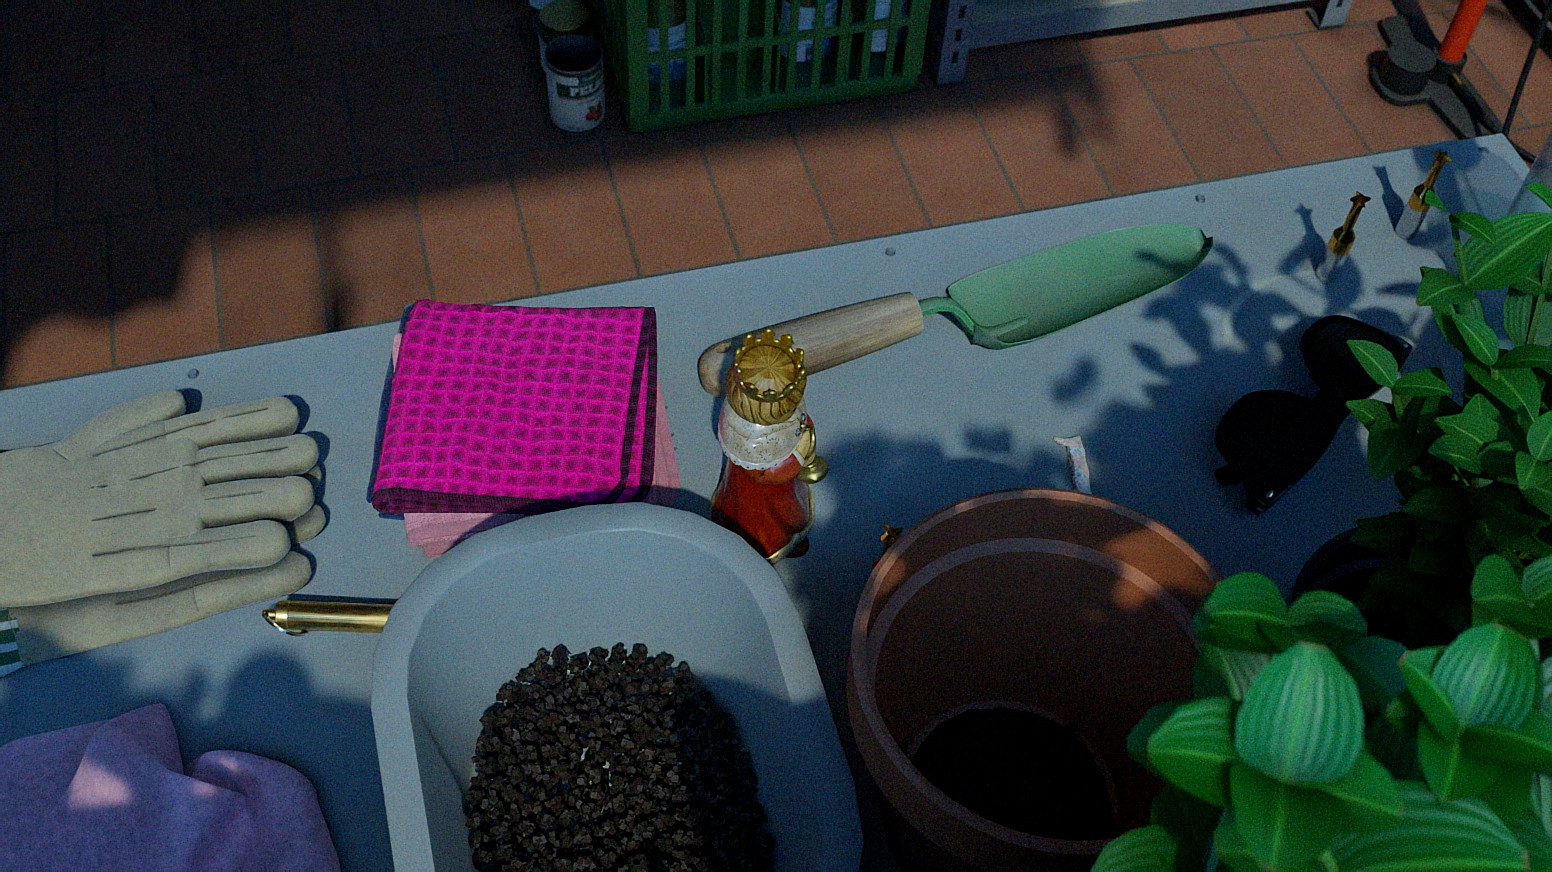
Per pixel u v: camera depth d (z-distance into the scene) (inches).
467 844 26.01
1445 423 21.90
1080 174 84.98
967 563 25.70
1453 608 23.77
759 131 85.98
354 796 27.39
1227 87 89.54
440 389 31.23
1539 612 12.12
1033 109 87.82
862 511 31.23
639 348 32.03
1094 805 27.10
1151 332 34.21
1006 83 88.99
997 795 27.00
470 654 27.04
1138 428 32.68
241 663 28.79
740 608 26.63
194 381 32.49
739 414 27.22
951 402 32.89
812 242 81.35
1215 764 9.22
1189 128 87.42
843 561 30.55
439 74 87.72
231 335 76.42
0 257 78.80
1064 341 33.97
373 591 29.77
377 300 78.04
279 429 30.84
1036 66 89.93
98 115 84.93
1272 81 89.99
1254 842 8.80
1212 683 11.78
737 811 26.42
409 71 87.78
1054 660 27.39
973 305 34.36
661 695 28.39
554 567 27.05
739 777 26.85
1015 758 27.45
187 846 25.65
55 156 83.03
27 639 28.45
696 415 32.45
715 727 28.24
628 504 27.08
